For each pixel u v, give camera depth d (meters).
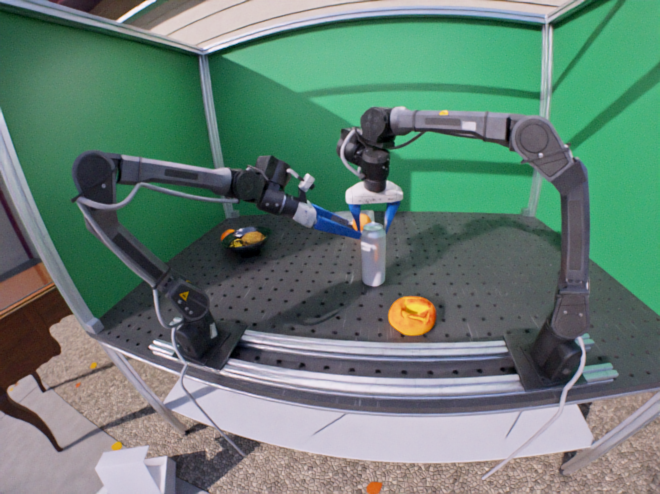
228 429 0.752
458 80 0.892
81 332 1.510
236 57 1.006
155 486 0.577
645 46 0.325
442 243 0.890
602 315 0.433
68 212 0.524
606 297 0.481
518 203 1.079
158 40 0.703
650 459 0.454
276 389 0.426
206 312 0.443
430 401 0.370
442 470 0.707
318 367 0.469
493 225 0.996
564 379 0.298
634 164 0.443
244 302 0.681
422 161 1.103
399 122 0.395
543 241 0.817
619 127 0.474
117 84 0.618
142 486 0.563
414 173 1.138
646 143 0.393
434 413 0.368
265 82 1.053
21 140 0.367
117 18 1.021
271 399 0.455
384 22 0.834
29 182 0.403
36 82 0.369
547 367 0.319
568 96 0.674
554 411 0.621
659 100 0.331
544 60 0.722
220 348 0.480
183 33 1.056
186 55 0.915
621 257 0.514
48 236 0.445
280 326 0.586
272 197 0.524
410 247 0.886
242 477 0.743
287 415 0.812
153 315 0.638
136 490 0.552
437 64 0.880
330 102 1.056
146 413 0.971
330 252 0.908
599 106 0.534
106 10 1.001
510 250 0.788
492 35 0.754
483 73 0.848
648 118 0.372
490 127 0.292
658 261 0.384
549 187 0.910
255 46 0.970
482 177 1.070
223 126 1.193
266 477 0.749
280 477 0.751
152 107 0.798
